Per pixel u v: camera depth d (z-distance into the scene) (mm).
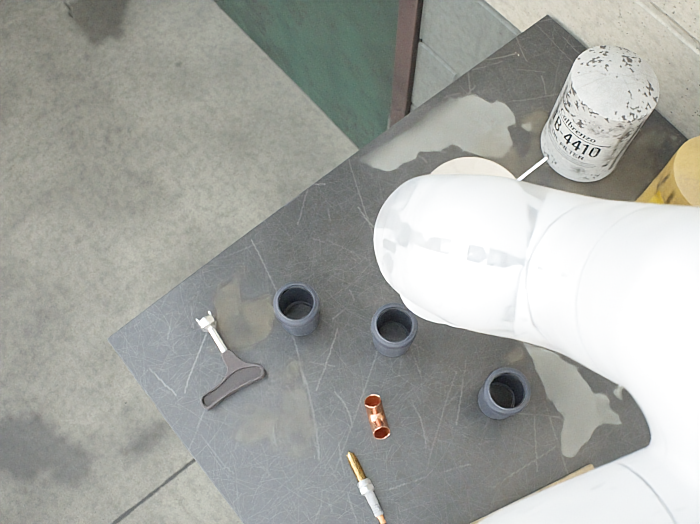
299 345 739
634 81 675
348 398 719
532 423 708
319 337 742
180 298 758
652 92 681
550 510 245
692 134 821
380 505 682
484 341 739
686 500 232
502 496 683
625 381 257
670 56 770
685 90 784
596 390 719
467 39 1092
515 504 264
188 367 732
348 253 775
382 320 728
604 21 822
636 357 240
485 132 827
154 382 727
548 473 690
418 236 357
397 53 1282
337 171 810
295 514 680
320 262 771
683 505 231
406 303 561
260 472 694
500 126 830
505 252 328
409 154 817
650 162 812
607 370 270
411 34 1196
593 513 237
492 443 702
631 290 239
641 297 234
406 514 679
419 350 736
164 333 745
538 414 711
